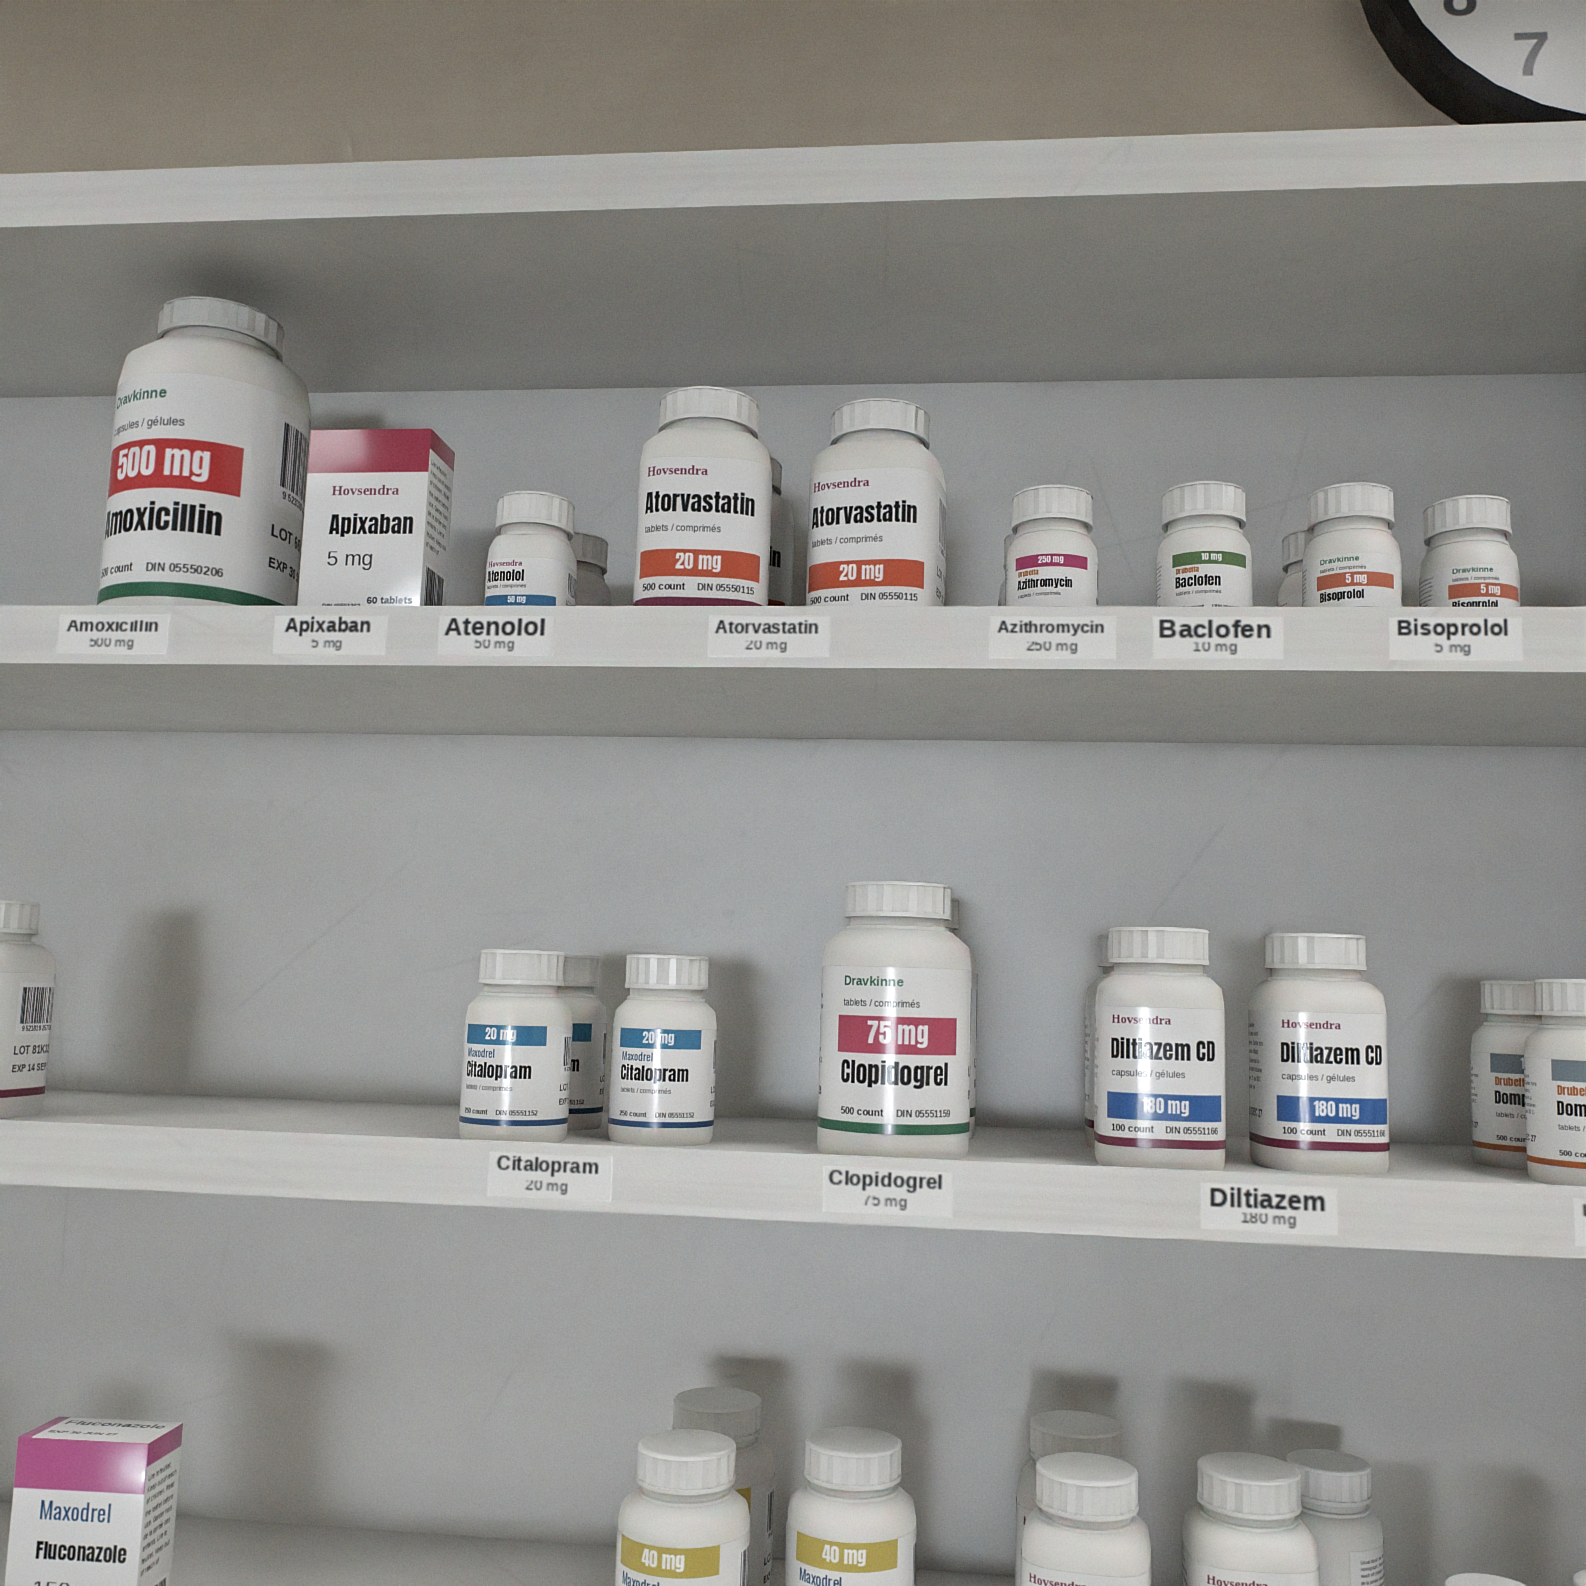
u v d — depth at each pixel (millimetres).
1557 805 847
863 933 690
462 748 923
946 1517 834
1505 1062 717
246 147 996
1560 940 838
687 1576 658
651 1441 694
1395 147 675
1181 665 656
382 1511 868
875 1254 856
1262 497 889
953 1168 638
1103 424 905
